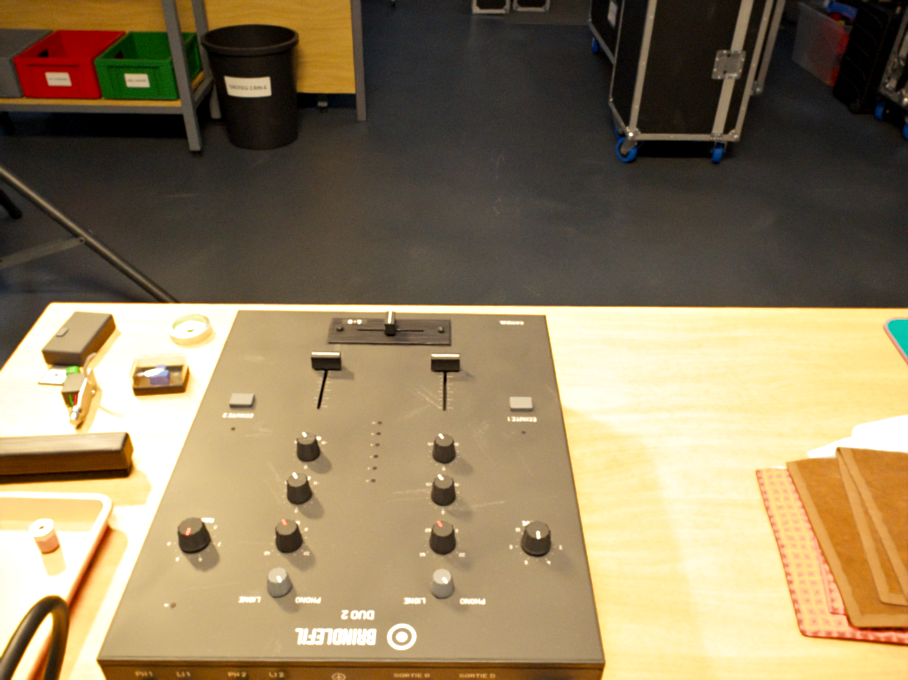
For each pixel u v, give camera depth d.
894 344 0.778
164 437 0.644
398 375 0.578
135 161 2.952
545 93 3.728
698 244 2.531
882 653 0.499
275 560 0.439
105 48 2.894
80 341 0.719
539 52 4.296
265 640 0.398
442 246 2.475
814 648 0.501
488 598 0.422
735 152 3.183
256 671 0.394
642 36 2.731
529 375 0.582
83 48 3.101
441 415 0.543
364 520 0.464
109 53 2.857
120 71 2.798
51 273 2.282
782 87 3.900
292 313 0.641
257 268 2.335
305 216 2.620
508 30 4.661
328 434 0.524
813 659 0.495
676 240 2.550
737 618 0.518
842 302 2.265
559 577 0.435
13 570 0.530
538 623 0.410
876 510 0.565
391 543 0.451
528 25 4.770
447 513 0.470
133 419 0.661
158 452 0.630
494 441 0.523
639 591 0.533
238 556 0.441
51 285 2.229
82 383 0.670
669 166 3.047
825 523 0.564
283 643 0.397
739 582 0.541
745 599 0.530
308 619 0.409
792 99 3.752
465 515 0.470
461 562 0.441
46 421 0.656
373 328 0.624
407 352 0.602
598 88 3.811
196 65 3.122
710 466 0.633
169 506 0.469
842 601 0.517
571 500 0.482
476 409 0.549
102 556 0.545
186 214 2.609
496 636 0.404
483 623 0.410
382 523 0.463
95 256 2.368
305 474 0.494
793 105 3.680
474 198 2.767
